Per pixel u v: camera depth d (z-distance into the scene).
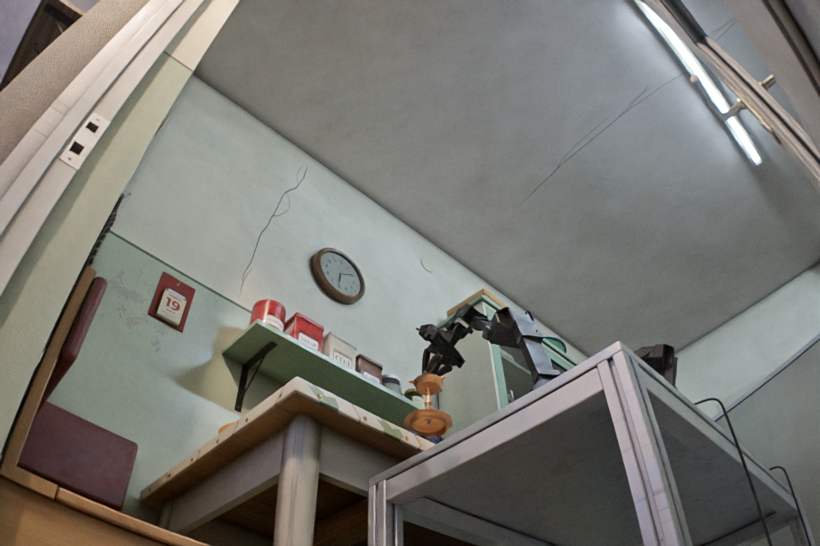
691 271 3.470
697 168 2.961
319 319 2.270
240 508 1.351
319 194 2.770
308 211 2.627
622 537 1.183
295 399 1.042
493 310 2.642
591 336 3.855
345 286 2.464
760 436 1.938
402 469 0.937
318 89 2.663
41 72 1.052
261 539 1.451
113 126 1.127
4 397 0.694
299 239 2.466
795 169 2.947
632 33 2.470
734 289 3.586
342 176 2.990
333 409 1.068
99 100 1.085
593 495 1.026
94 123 1.041
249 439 1.134
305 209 2.620
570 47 2.527
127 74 1.189
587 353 3.975
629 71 2.599
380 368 2.131
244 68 2.579
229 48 2.510
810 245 3.332
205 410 1.676
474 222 3.201
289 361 1.863
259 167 2.552
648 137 2.839
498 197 3.091
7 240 0.784
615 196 3.089
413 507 0.966
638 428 0.662
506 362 2.537
